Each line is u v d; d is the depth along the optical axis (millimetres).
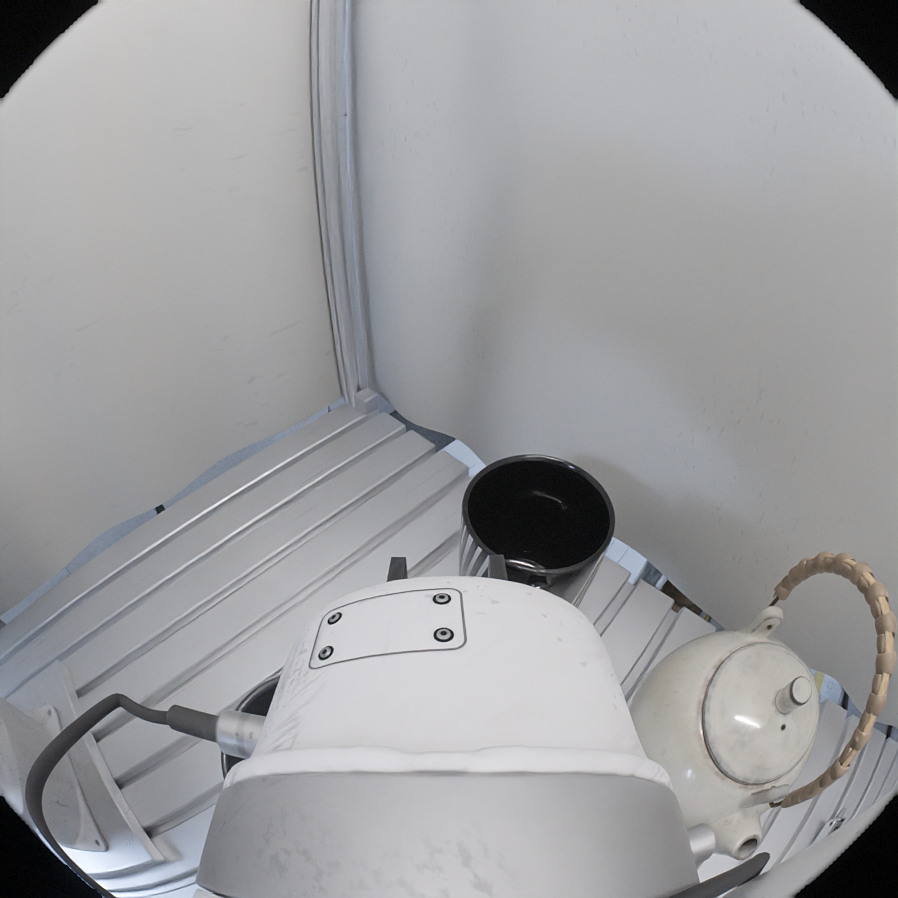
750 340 187
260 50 207
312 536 351
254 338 362
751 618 243
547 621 79
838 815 96
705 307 200
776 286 160
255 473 391
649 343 237
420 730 52
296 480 386
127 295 255
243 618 279
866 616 174
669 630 273
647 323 232
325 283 393
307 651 76
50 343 217
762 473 206
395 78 238
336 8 202
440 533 345
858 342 130
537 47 164
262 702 147
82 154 161
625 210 202
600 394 281
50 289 197
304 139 291
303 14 205
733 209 159
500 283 285
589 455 313
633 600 294
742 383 201
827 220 118
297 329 391
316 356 425
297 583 306
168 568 305
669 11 105
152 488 343
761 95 107
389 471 396
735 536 237
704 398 226
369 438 429
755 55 92
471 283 314
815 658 217
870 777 113
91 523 310
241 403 390
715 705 140
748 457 212
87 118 144
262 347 373
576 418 304
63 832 72
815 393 162
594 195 208
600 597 298
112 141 177
